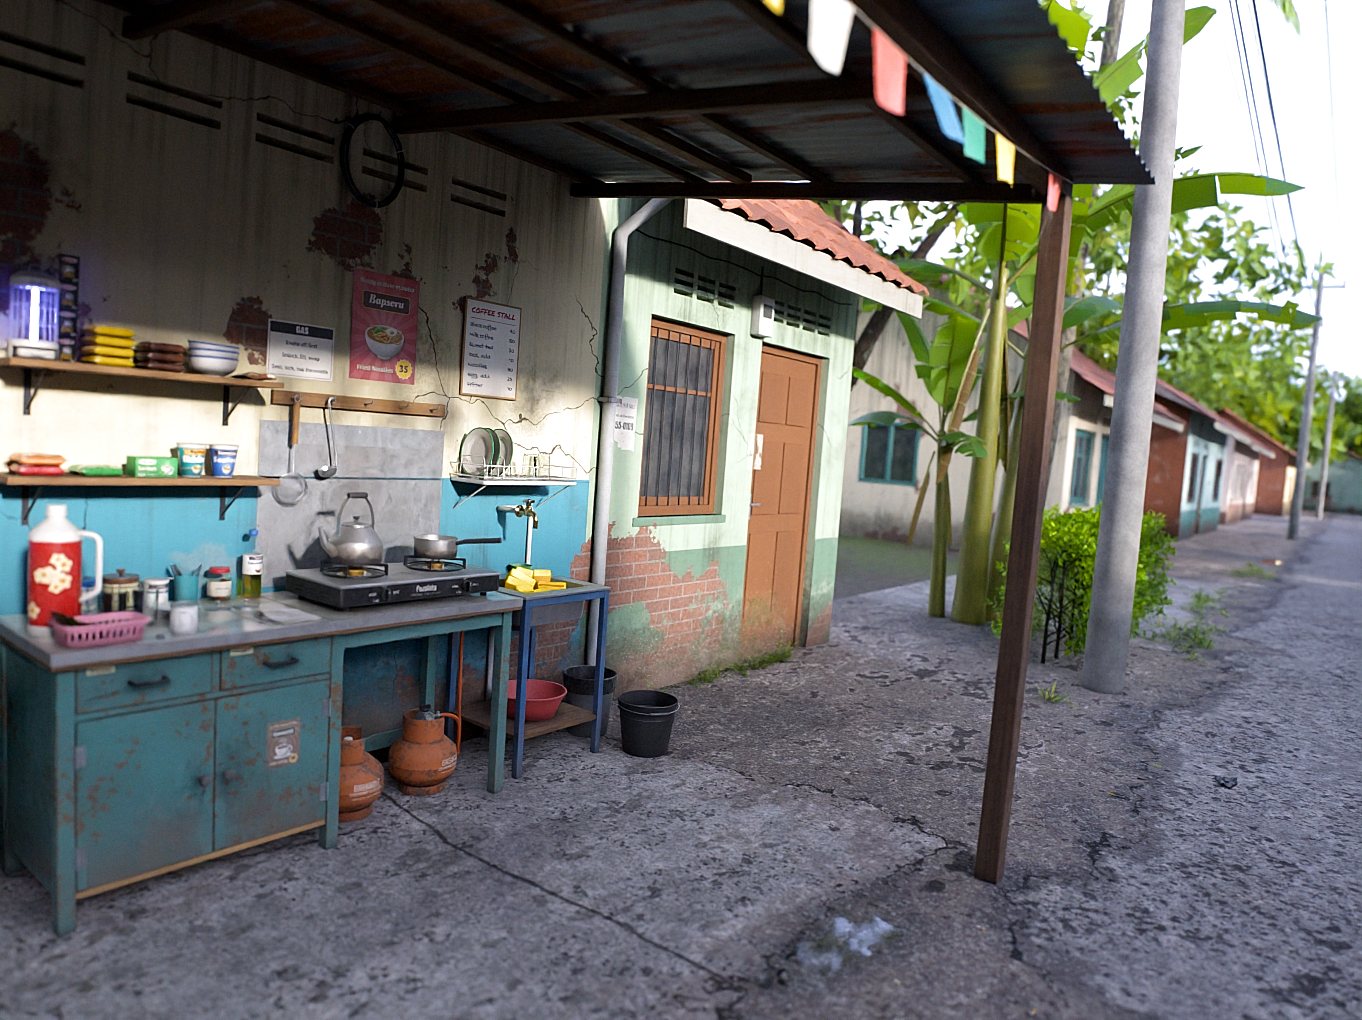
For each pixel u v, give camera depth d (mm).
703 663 5521
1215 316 7399
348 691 3565
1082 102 2308
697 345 5267
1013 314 7860
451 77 2821
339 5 2488
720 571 5563
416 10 2338
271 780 2752
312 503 3357
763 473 5972
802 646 6560
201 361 2835
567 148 3776
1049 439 2958
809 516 6508
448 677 3921
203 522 3043
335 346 3371
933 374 7833
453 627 3267
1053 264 2883
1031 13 1866
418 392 3688
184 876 2677
